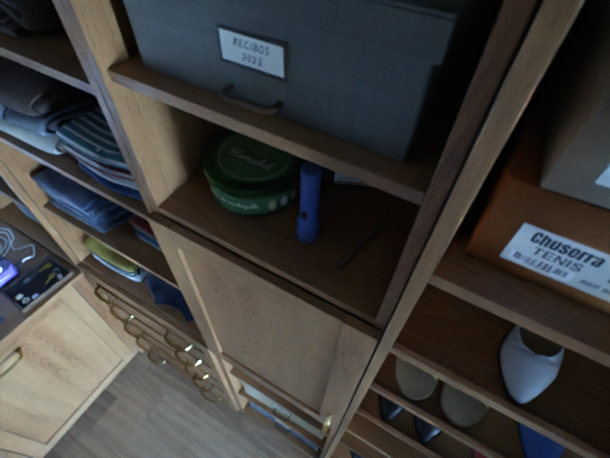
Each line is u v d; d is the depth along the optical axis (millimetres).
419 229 381
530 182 311
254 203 653
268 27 360
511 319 372
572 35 416
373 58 327
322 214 692
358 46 326
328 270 612
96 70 488
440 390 717
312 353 762
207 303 904
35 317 1368
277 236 655
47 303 1389
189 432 1908
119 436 1886
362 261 626
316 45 346
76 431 1894
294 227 669
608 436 499
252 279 642
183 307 1298
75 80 553
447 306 602
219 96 459
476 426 683
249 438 1900
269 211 677
